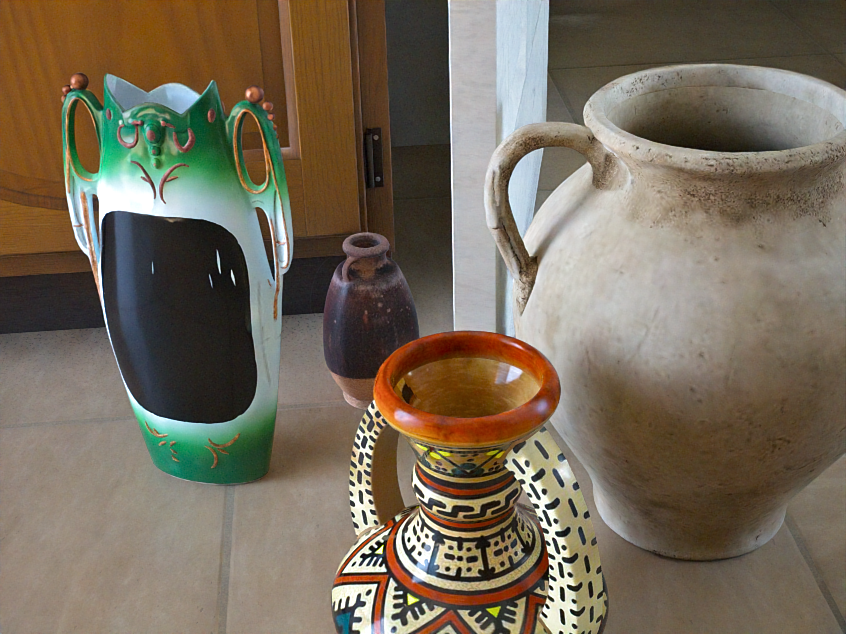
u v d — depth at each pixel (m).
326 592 0.996
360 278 1.148
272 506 1.091
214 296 1.010
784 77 0.960
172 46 1.129
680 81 0.982
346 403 1.225
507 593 0.846
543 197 1.619
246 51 1.136
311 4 1.118
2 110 1.144
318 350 1.311
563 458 0.805
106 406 1.232
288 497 1.101
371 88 1.181
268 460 1.116
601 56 2.088
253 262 1.009
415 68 1.727
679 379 0.854
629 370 0.867
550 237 0.929
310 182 1.200
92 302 1.349
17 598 1.000
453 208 1.000
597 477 0.992
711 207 0.851
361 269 1.151
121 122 0.968
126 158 0.978
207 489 1.114
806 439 0.881
